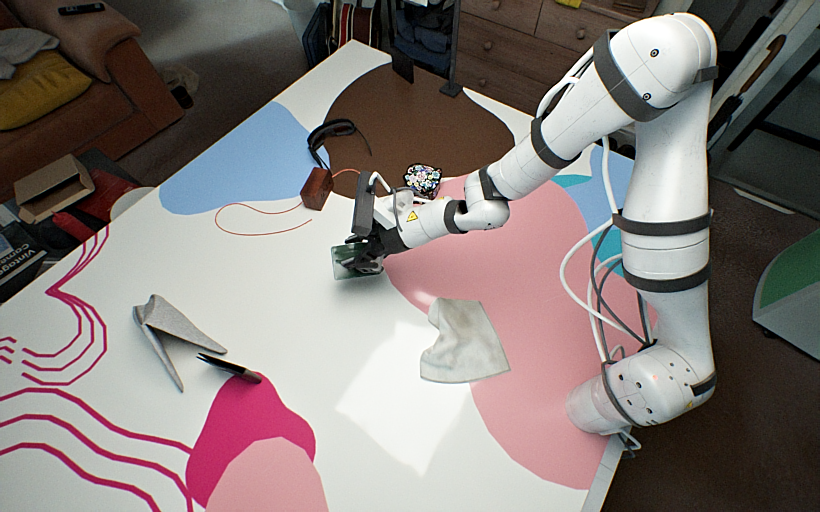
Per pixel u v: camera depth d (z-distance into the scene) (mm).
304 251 988
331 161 1143
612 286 934
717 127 1577
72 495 723
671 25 349
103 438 771
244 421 786
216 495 722
